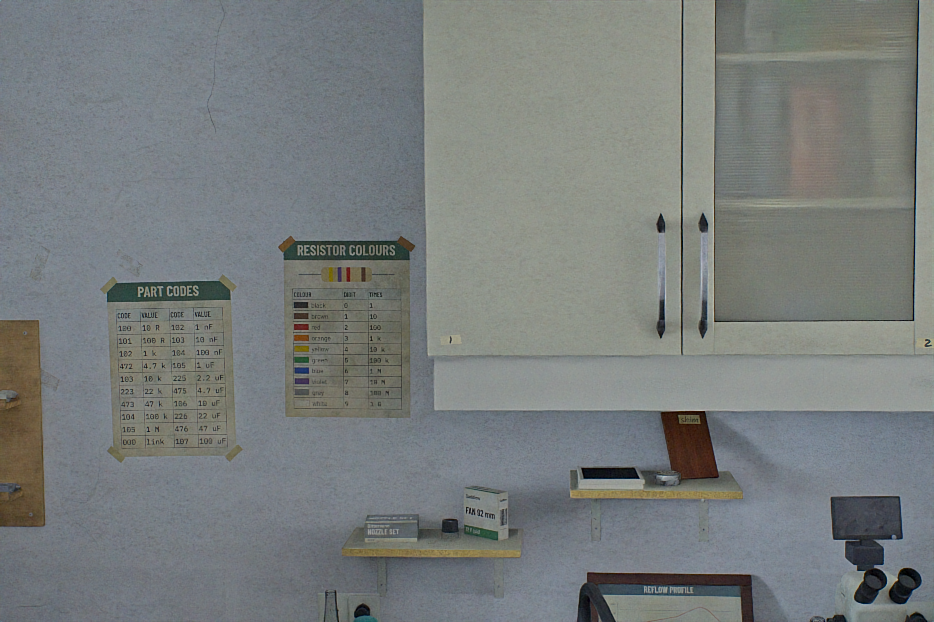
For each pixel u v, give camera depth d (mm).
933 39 2553
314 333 3022
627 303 2634
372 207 2994
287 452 3049
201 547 3081
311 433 3041
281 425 3046
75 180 3044
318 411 3034
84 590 3111
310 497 3052
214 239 3028
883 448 2940
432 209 2652
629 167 2615
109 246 3049
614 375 2676
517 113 2625
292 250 3012
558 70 2613
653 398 2673
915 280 2587
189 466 3070
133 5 3005
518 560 3023
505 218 2642
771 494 2967
